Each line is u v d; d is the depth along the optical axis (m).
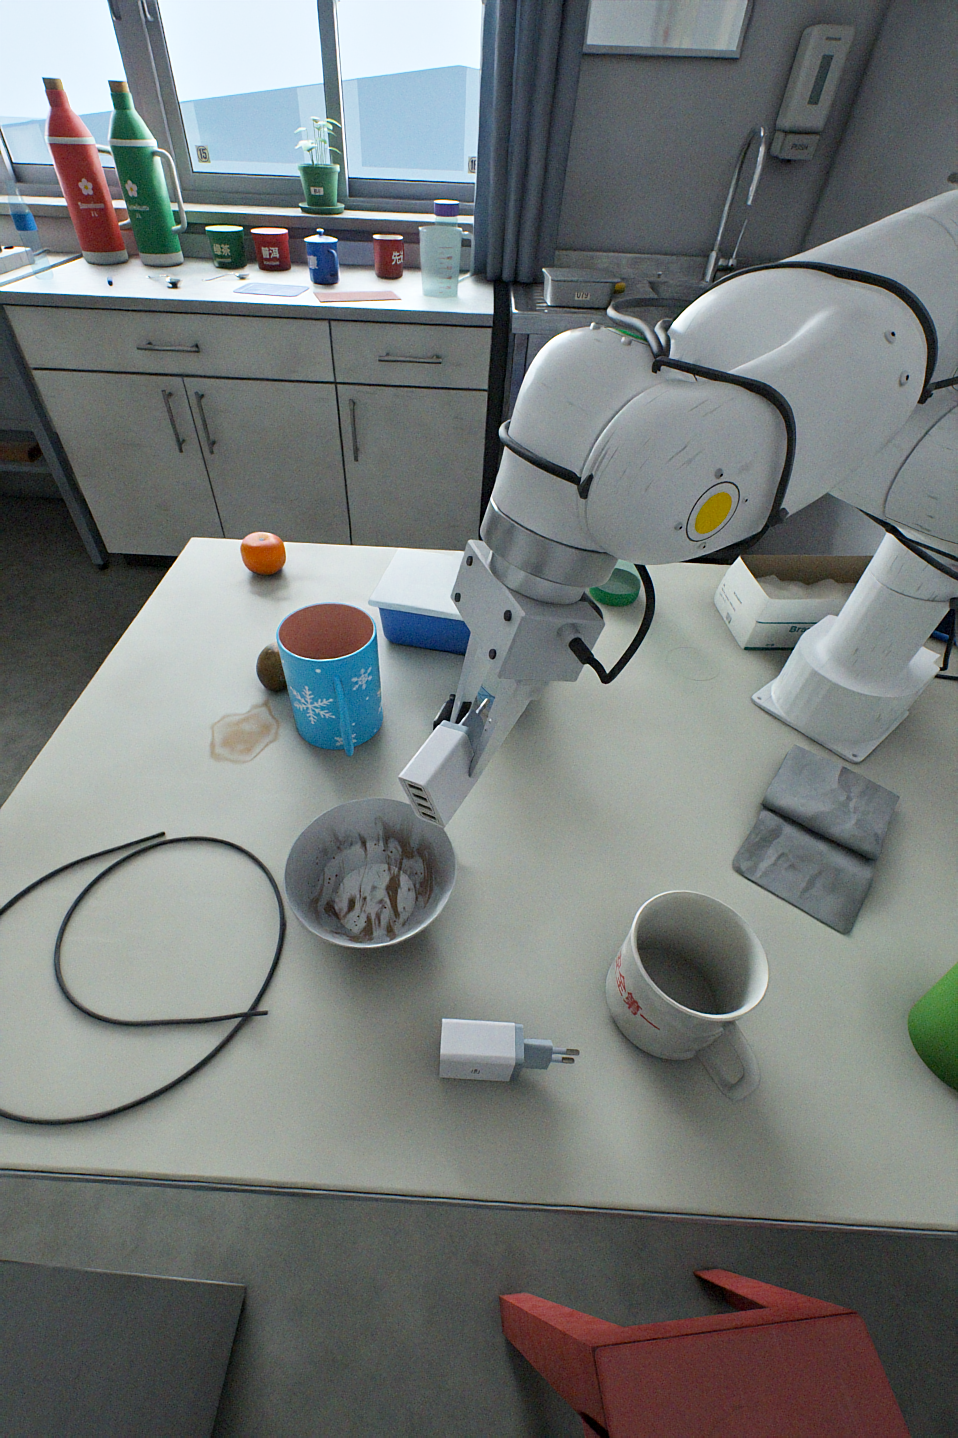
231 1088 0.414
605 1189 0.381
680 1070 0.430
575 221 1.846
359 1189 0.379
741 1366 0.531
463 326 1.572
